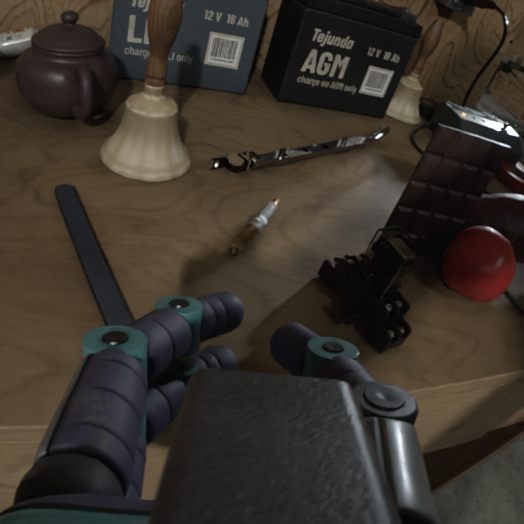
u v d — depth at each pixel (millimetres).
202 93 513
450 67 712
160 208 330
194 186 363
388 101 595
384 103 595
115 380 77
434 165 307
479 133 576
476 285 311
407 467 74
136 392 80
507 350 314
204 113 472
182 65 495
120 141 346
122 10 434
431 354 290
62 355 219
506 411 396
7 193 297
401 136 585
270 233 342
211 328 123
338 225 376
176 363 125
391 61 548
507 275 306
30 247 267
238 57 502
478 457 679
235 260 309
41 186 313
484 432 435
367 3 481
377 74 558
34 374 206
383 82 569
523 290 383
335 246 352
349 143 492
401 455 77
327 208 392
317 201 396
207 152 410
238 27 475
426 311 323
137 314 252
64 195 306
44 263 260
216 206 350
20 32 451
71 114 377
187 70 501
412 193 324
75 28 351
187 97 494
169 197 343
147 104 330
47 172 327
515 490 1190
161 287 273
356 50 525
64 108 365
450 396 291
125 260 281
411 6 617
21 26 510
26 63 343
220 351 137
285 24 522
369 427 86
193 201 347
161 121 336
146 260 286
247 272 303
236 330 263
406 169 505
